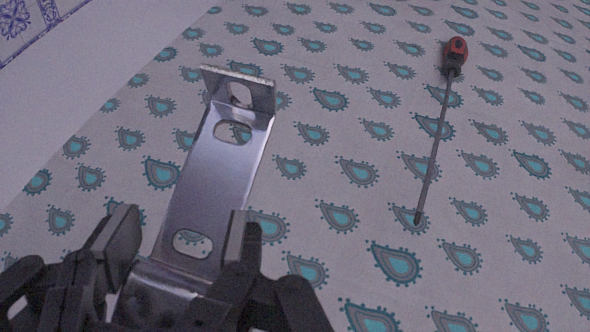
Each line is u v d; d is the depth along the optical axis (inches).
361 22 20.82
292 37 19.77
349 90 17.19
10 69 18.58
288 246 12.44
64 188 13.71
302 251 12.33
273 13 21.30
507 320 10.78
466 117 16.25
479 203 13.48
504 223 12.95
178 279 6.36
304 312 4.78
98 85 17.48
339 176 14.20
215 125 7.98
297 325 4.59
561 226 12.82
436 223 12.98
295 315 4.73
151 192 13.67
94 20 21.33
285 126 15.75
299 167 14.45
